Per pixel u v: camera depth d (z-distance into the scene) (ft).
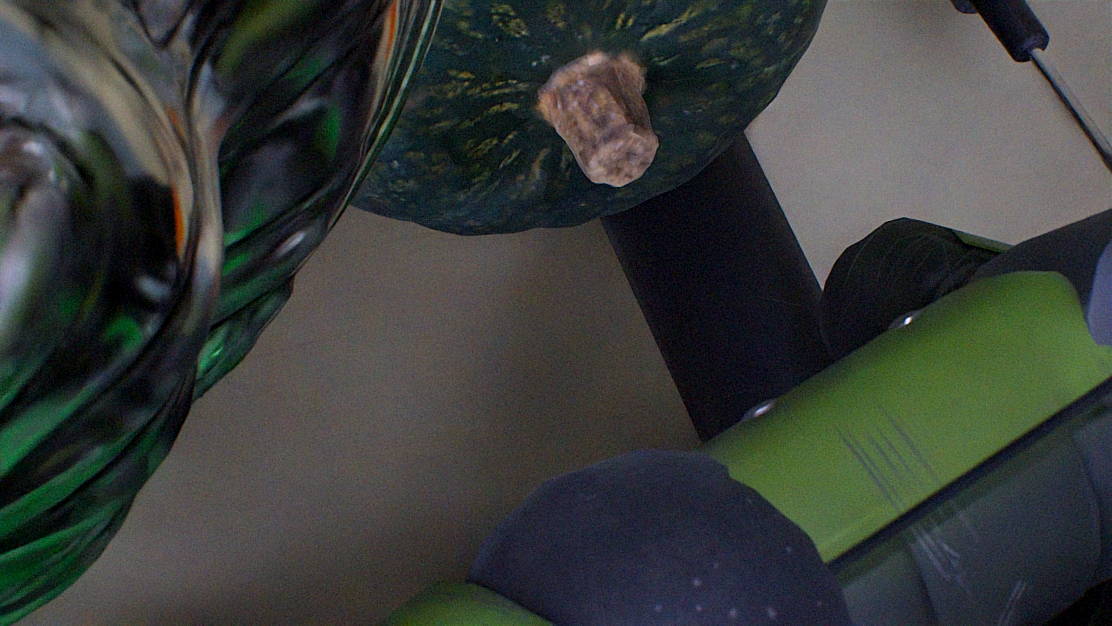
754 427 0.448
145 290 0.431
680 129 0.941
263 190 0.506
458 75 0.882
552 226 0.979
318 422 1.292
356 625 1.464
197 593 1.369
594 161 0.884
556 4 0.869
